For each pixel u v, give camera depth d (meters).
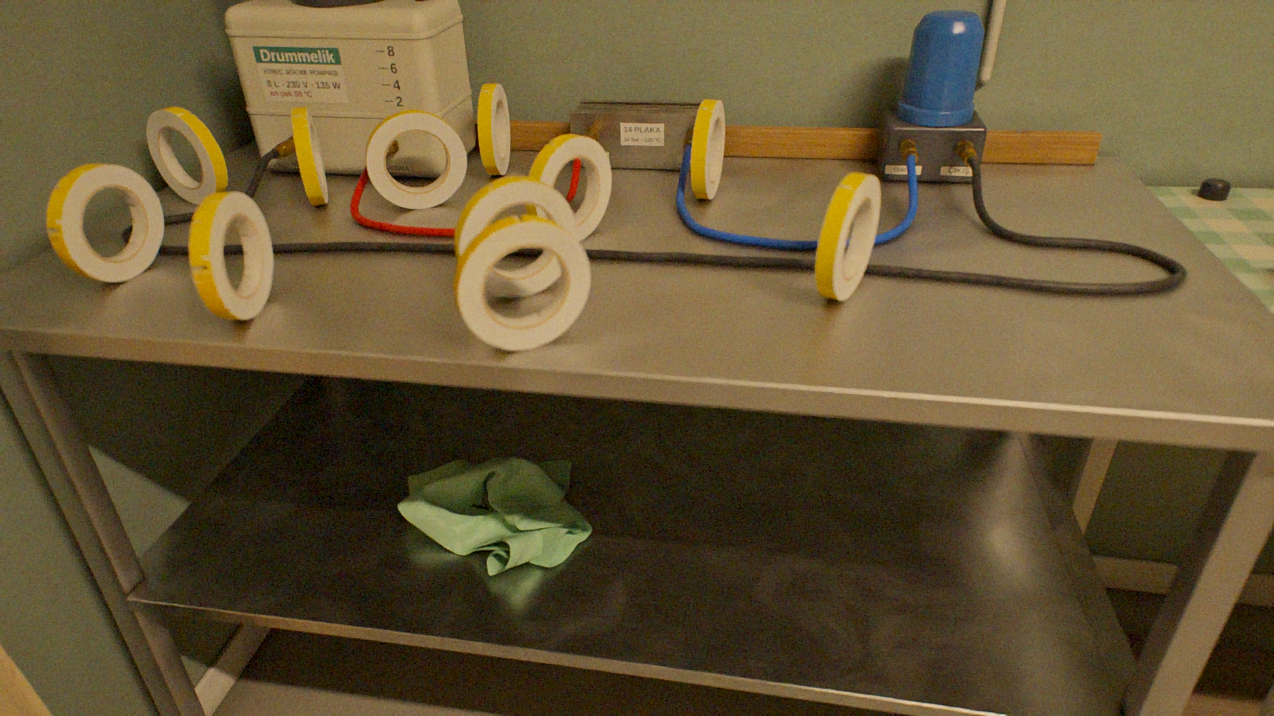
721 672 0.937
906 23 1.140
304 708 1.380
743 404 0.719
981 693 0.908
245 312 0.814
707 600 1.026
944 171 1.087
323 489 1.227
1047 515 1.140
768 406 0.716
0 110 0.945
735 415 1.356
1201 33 1.088
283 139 1.169
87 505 0.993
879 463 1.242
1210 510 0.746
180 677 1.176
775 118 1.235
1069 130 1.173
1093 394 0.680
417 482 1.206
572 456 1.276
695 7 1.177
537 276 0.852
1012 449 1.263
